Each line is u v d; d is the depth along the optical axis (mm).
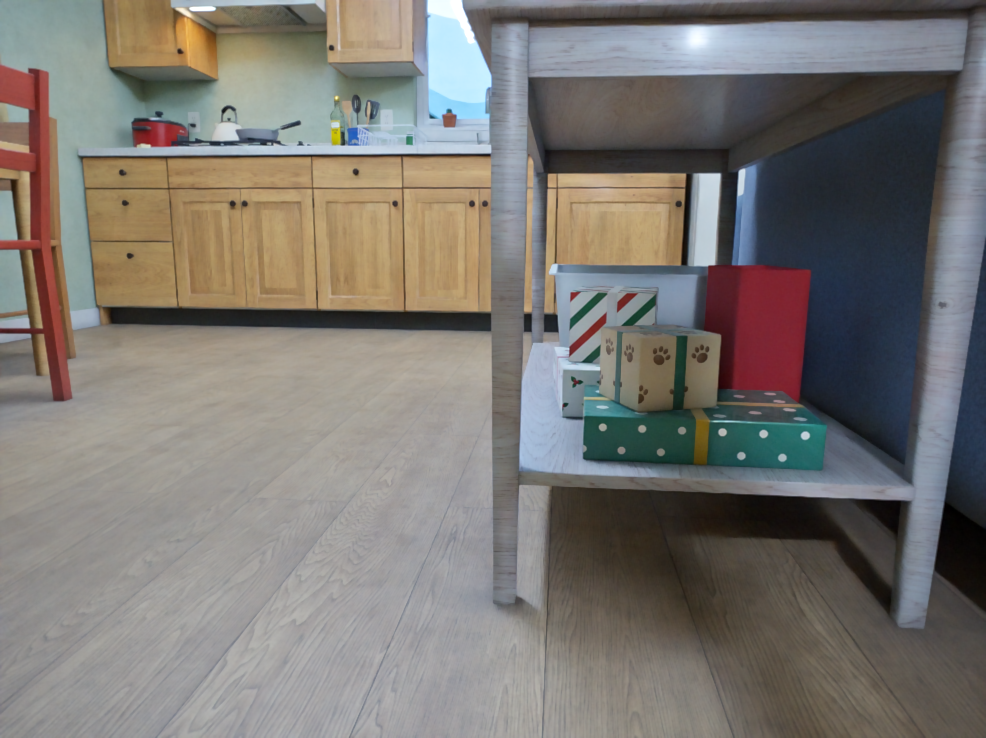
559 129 1511
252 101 4033
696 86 1085
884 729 668
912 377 1017
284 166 3456
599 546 1065
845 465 891
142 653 783
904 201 1056
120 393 2097
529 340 3270
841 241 1310
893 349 1080
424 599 905
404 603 894
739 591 931
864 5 711
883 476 850
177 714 683
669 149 1826
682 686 731
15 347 2964
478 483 1338
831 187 1353
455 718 680
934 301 777
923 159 1001
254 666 760
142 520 1153
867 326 1177
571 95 1158
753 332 1090
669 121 1402
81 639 810
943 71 736
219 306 3626
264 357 2753
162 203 3554
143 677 740
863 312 1197
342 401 2011
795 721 679
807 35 739
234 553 1034
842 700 710
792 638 821
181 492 1281
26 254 2273
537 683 734
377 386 2220
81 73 3556
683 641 813
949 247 755
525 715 685
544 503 1239
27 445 1565
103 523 1139
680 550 1053
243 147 3436
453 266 3465
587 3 719
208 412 1874
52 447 1551
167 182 3532
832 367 1325
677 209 3305
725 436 877
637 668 761
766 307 1082
